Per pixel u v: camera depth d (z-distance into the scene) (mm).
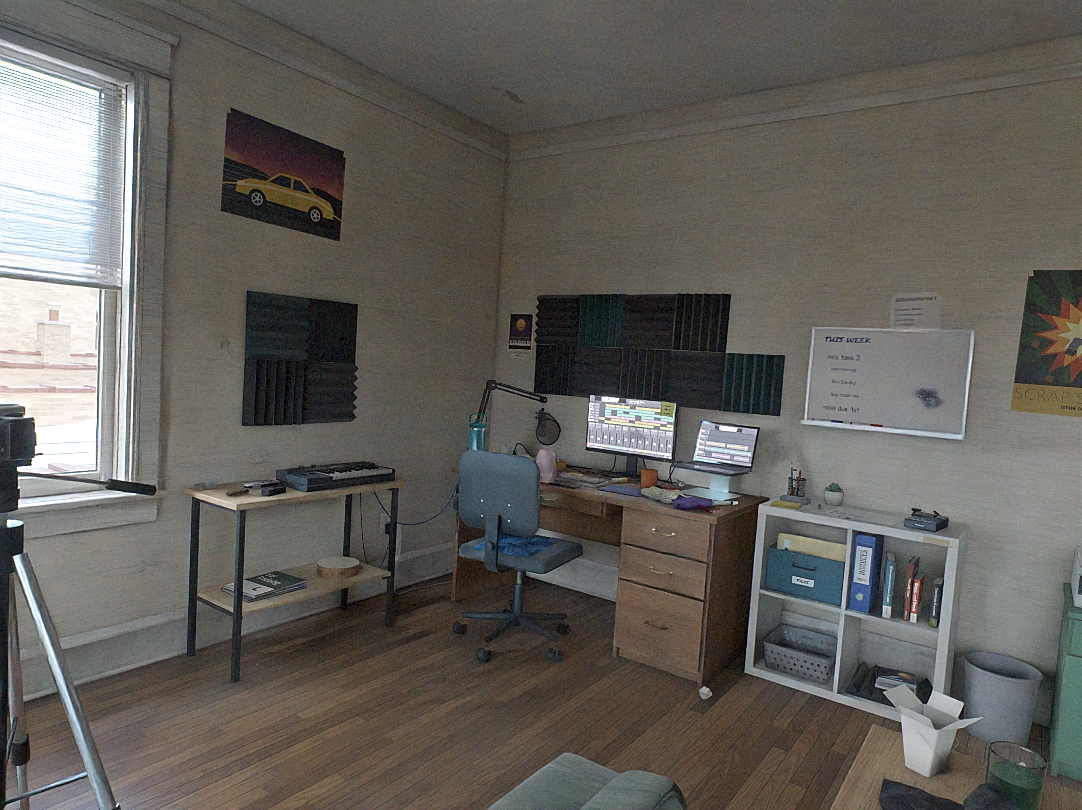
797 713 2785
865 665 3126
